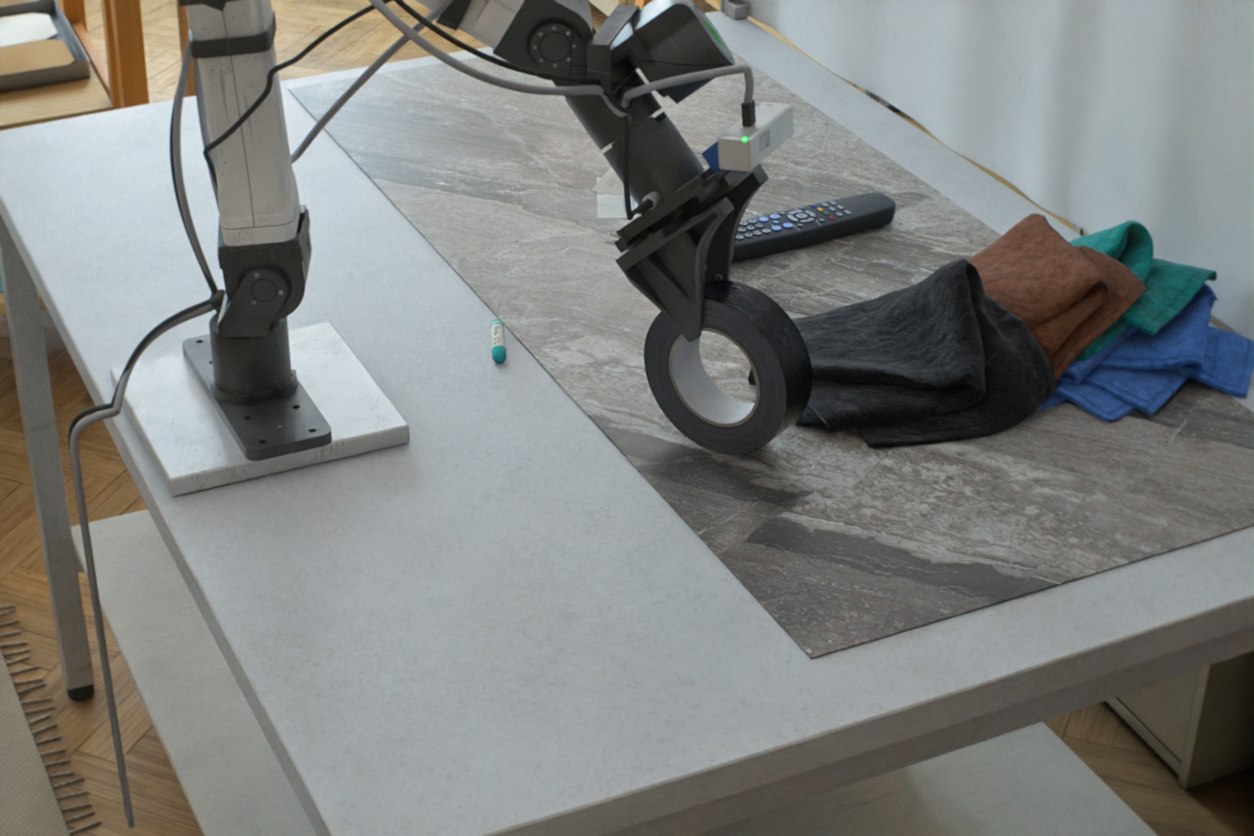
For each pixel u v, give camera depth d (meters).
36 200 2.082
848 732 1.368
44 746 2.499
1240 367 1.764
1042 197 2.058
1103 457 1.650
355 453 1.655
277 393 1.677
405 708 1.382
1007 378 1.691
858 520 1.573
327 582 1.507
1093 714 2.551
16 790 2.417
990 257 1.811
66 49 3.928
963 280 1.720
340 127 2.232
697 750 1.344
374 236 2.002
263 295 1.615
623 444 1.668
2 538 2.890
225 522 1.574
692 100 2.296
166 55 4.525
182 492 1.604
